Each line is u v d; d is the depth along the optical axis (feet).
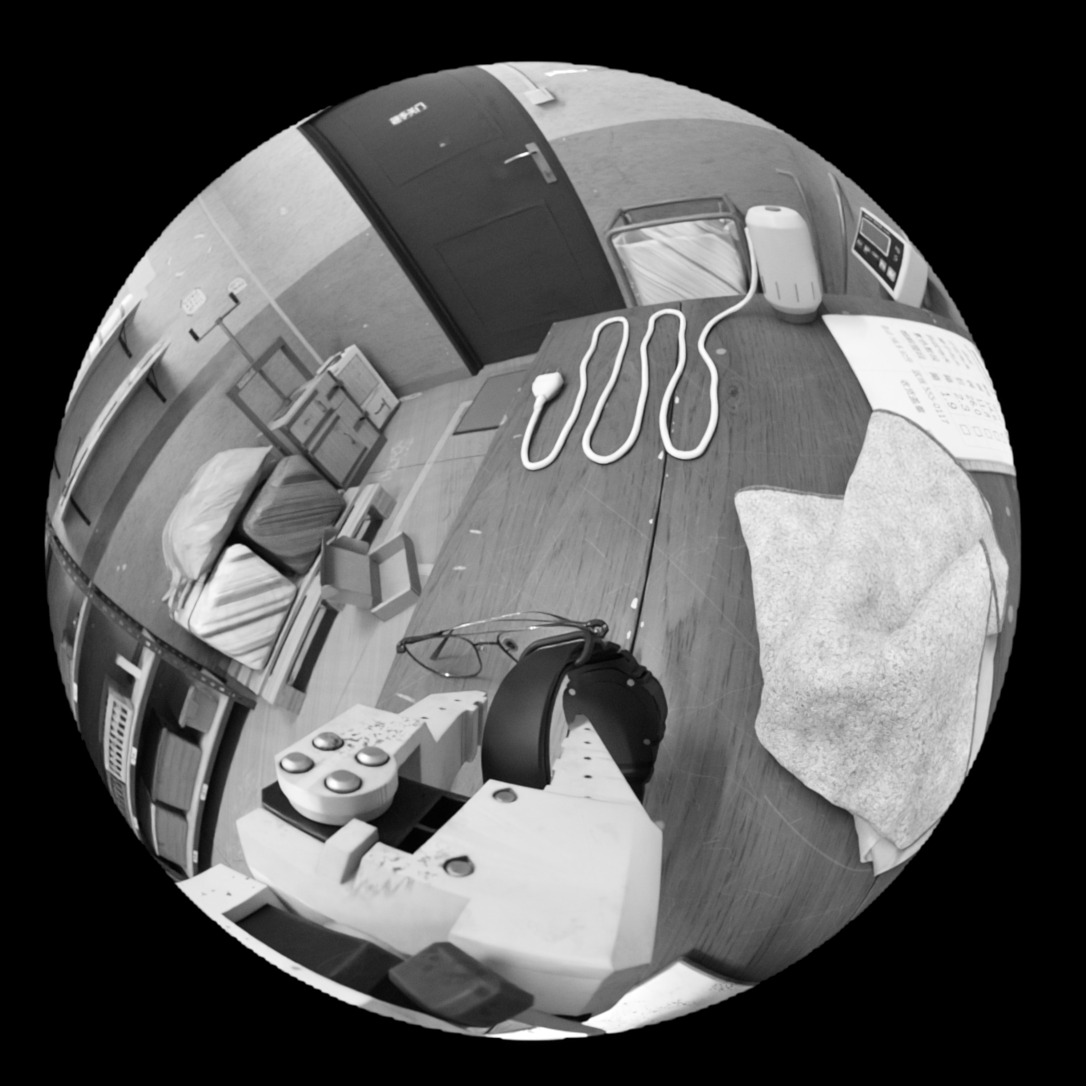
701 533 0.857
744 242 3.048
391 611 4.732
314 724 4.376
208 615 3.970
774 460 0.872
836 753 0.428
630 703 0.496
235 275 5.217
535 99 2.732
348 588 4.679
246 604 4.421
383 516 5.929
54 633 2.317
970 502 0.461
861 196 1.239
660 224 3.227
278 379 6.597
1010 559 0.404
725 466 0.924
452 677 0.916
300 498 5.111
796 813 0.486
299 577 5.426
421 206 4.869
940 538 0.507
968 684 0.317
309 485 5.223
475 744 0.411
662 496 0.955
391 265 5.699
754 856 0.476
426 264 5.851
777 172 2.483
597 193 4.047
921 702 0.332
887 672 0.368
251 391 6.135
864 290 2.685
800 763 0.467
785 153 2.329
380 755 0.219
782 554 0.674
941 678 0.324
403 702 0.930
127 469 4.164
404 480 6.375
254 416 5.527
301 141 3.147
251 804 4.035
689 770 0.612
